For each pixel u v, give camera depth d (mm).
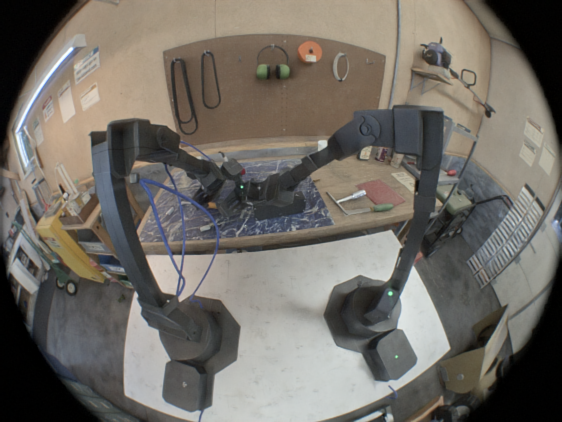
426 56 514
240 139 900
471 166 1233
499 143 718
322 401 174
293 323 326
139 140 125
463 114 880
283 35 545
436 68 512
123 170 127
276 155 973
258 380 219
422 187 131
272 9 454
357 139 137
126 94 550
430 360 180
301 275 424
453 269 1125
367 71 689
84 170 705
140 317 282
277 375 230
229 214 431
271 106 785
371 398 156
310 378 222
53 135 385
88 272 798
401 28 483
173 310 188
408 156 1045
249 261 456
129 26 287
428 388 351
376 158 968
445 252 1310
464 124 956
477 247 1151
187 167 302
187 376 174
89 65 300
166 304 177
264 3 424
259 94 734
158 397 126
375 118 119
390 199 667
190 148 871
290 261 458
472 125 961
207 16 421
